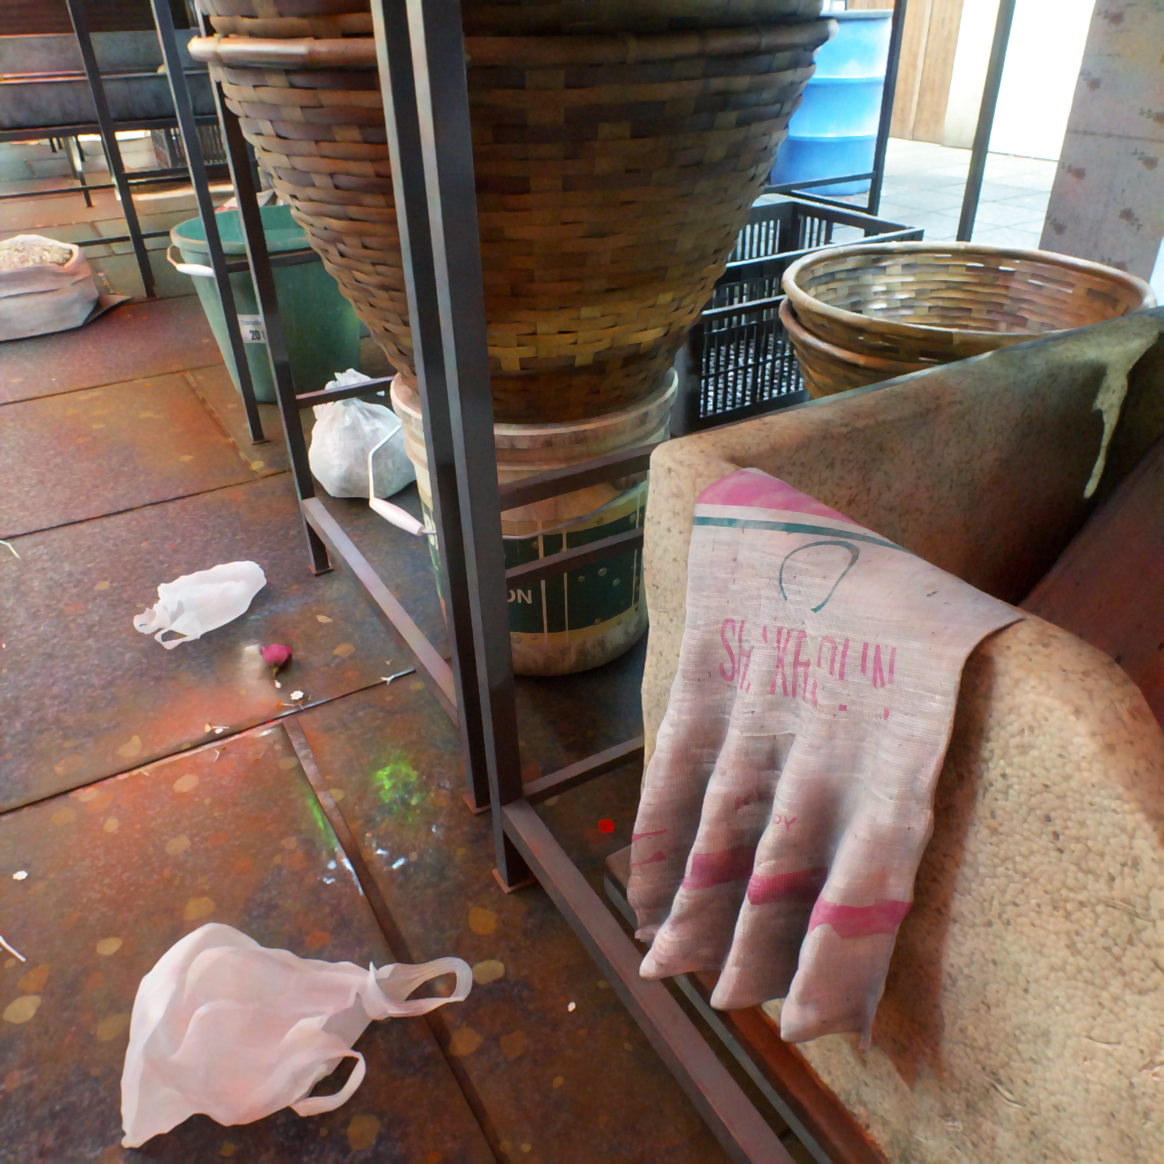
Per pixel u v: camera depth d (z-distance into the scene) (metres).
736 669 0.531
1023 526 0.811
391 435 1.110
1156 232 1.508
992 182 3.652
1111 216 1.561
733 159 0.755
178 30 2.766
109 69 2.690
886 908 0.469
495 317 0.796
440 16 0.478
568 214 0.718
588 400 0.898
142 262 2.467
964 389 0.665
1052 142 4.050
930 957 0.488
